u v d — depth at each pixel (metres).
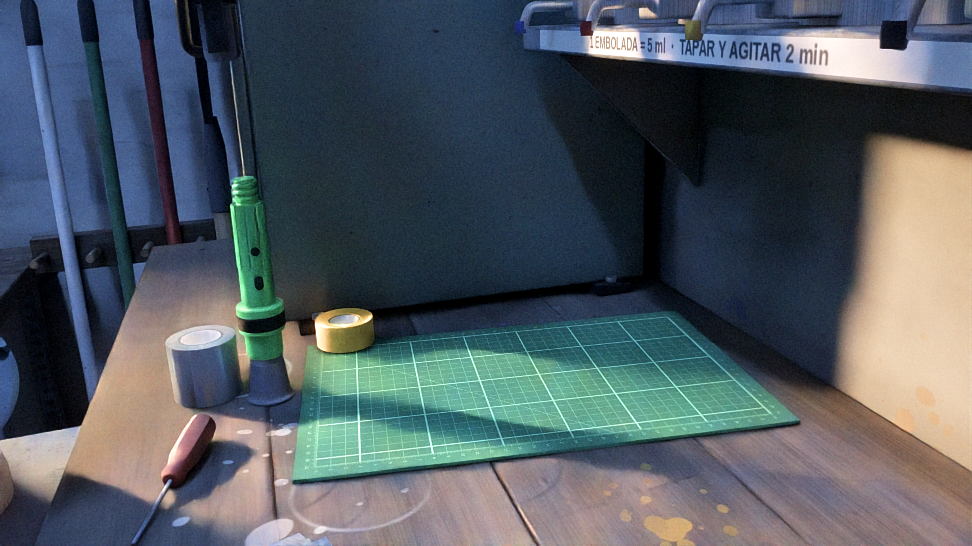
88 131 1.499
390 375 0.701
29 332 1.553
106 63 1.476
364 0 0.744
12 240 1.514
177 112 1.531
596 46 0.607
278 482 0.551
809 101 0.647
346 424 0.619
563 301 0.872
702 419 0.604
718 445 0.574
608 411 0.622
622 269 0.892
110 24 1.460
